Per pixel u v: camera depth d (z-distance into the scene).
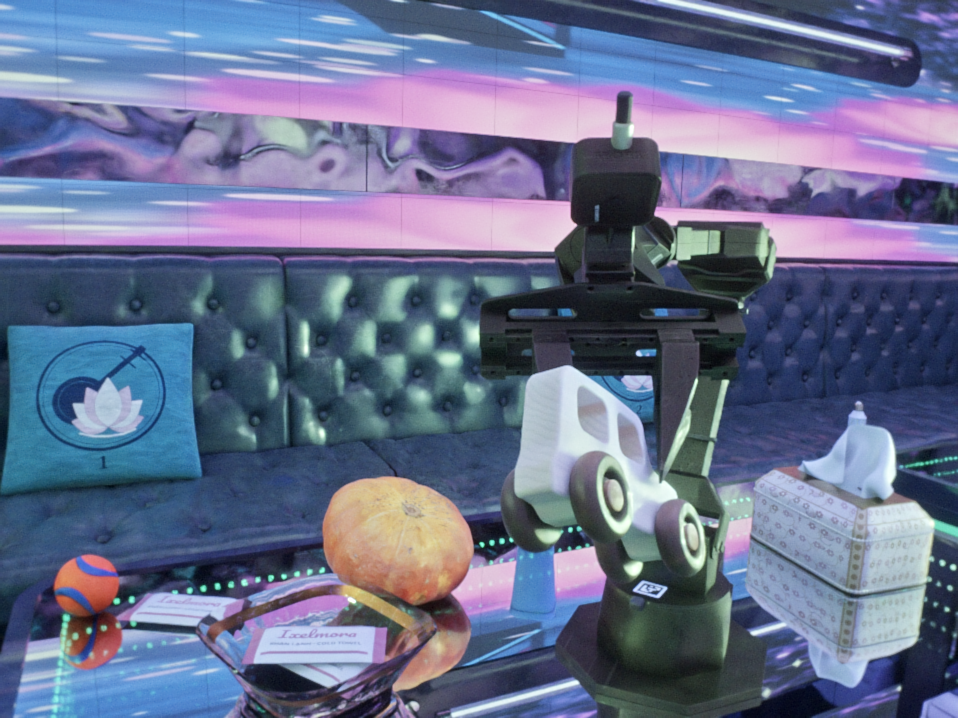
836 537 0.924
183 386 1.876
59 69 1.928
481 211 2.508
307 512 1.660
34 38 1.892
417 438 2.234
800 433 2.414
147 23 1.999
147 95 2.029
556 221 2.635
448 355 2.345
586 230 0.435
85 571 0.790
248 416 2.115
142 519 1.542
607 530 0.295
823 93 3.083
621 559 0.370
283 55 2.163
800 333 2.993
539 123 2.548
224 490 1.758
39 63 1.906
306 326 2.152
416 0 2.303
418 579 0.811
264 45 2.137
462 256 2.505
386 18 2.273
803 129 3.065
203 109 2.095
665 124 2.768
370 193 2.339
